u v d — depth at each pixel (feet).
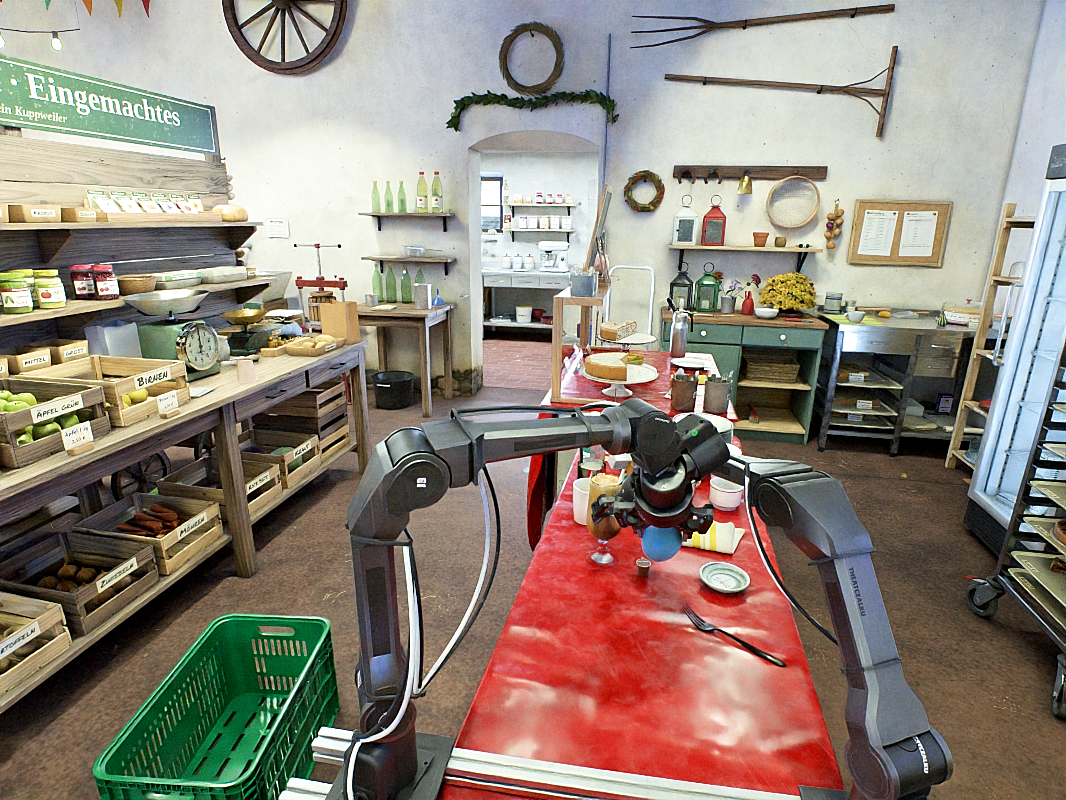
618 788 2.256
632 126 13.343
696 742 2.584
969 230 12.550
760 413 14.032
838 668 6.358
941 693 5.997
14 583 5.733
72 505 8.497
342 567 8.137
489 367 19.420
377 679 2.003
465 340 15.722
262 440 10.008
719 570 3.830
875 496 10.486
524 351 21.887
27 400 5.602
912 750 1.843
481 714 2.724
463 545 8.749
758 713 2.741
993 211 12.348
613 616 3.427
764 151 12.937
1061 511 7.126
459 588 7.717
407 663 1.844
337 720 5.616
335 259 15.766
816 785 2.376
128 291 7.819
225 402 7.027
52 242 7.006
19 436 5.083
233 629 5.611
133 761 4.326
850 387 13.635
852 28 11.948
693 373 8.464
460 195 14.621
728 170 13.115
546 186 23.515
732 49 12.494
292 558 8.329
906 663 6.427
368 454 11.088
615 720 2.699
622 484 3.527
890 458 12.231
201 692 5.231
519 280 22.680
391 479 1.800
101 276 7.250
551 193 23.554
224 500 7.902
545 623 3.360
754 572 3.876
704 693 2.861
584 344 9.948
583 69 13.217
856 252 13.093
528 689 2.877
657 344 14.670
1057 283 7.962
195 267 9.643
